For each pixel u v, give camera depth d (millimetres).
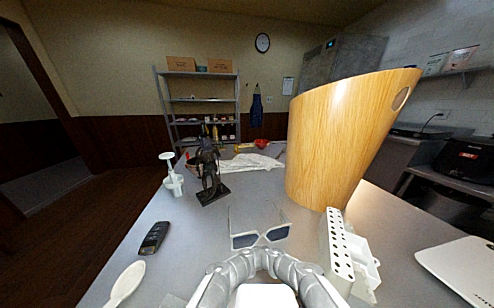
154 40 1795
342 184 326
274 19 1972
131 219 1333
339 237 249
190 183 525
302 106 309
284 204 413
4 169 1981
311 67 2007
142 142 2299
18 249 1062
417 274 242
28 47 1481
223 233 321
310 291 64
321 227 311
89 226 1259
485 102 1093
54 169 2380
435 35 1309
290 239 306
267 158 737
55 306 760
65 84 1792
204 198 409
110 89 1912
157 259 268
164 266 257
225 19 1857
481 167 877
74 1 1520
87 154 2048
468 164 916
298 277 79
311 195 370
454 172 966
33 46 1518
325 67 1752
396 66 1609
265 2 1656
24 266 949
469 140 909
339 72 1706
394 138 1218
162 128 2273
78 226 1259
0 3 1305
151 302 210
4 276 894
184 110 2228
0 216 1200
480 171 883
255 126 2596
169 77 1978
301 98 306
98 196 1671
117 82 1896
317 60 1878
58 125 2689
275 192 469
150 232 309
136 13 1658
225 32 1916
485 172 870
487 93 1081
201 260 266
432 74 1222
